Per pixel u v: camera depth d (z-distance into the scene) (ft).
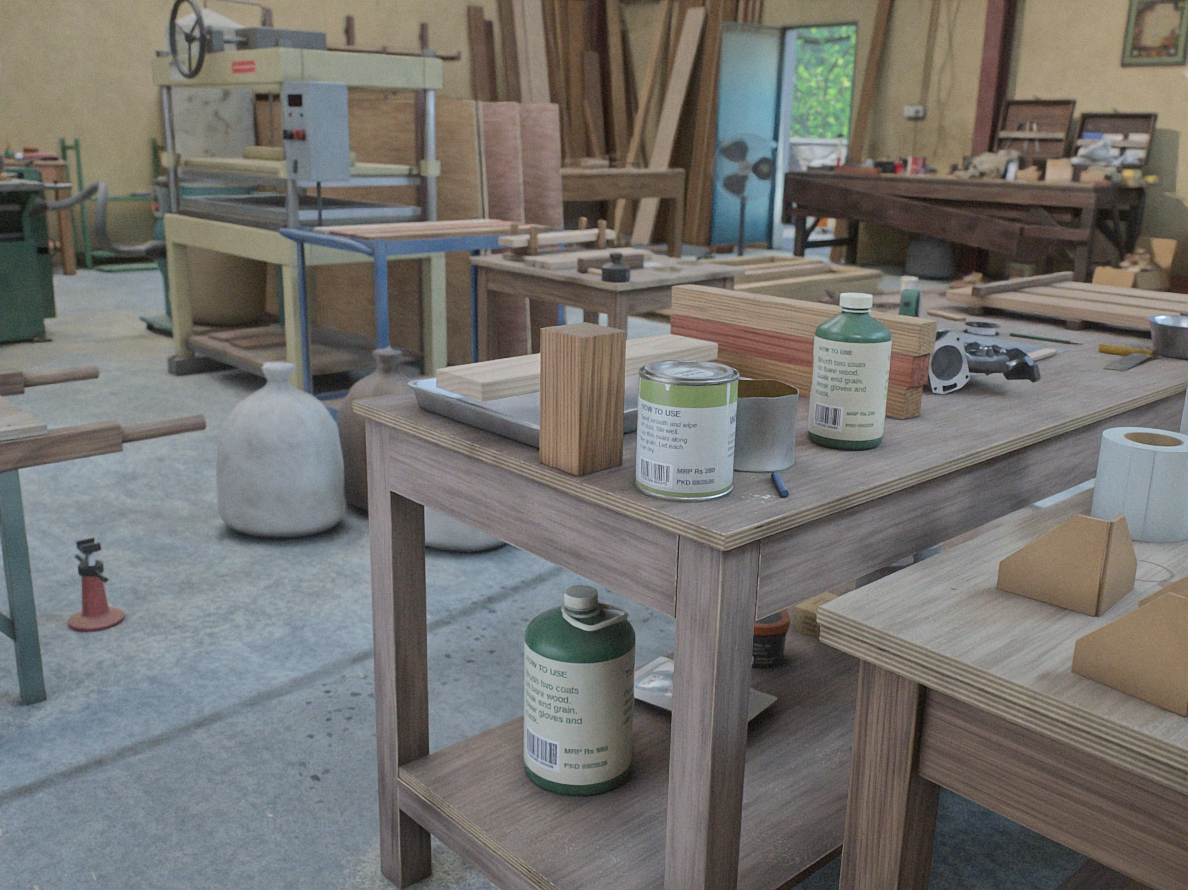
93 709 7.443
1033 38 29.551
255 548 10.306
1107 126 27.980
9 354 18.446
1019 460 4.970
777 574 3.890
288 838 6.147
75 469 12.502
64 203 19.566
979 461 4.634
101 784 6.608
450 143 16.330
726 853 4.044
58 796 6.482
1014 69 30.065
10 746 6.986
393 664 5.410
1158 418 5.984
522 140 17.530
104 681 7.816
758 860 4.900
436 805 5.336
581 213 34.077
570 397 4.097
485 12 36.767
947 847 6.192
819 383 4.552
